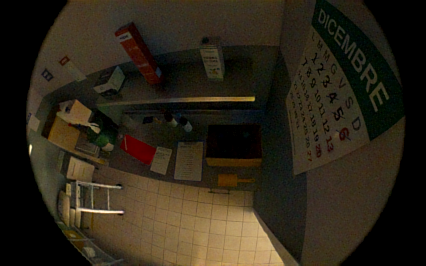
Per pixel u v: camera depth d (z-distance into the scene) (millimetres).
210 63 548
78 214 1393
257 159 774
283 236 389
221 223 1478
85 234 1412
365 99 126
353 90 152
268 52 632
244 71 640
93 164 2133
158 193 1761
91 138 1120
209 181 940
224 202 1602
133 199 1748
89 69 785
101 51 650
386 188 69
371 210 83
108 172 2012
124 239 1428
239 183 903
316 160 273
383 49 74
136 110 1284
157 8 461
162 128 1206
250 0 417
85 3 340
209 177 954
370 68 106
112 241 1397
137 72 792
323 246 156
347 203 141
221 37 592
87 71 803
